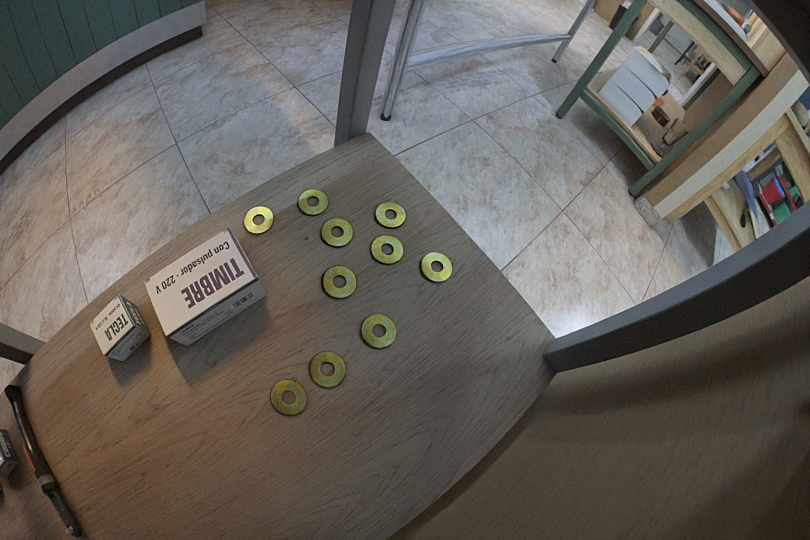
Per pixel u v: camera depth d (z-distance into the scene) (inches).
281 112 36.20
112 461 9.90
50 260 22.06
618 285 36.44
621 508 6.29
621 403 11.51
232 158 32.23
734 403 5.43
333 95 39.02
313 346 15.39
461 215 35.06
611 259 37.89
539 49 60.49
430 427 14.87
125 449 10.52
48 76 21.01
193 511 10.30
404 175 20.65
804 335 3.71
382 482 13.27
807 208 3.70
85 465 9.01
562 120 48.41
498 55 53.40
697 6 18.42
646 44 118.80
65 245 23.35
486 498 12.74
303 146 34.64
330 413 14.24
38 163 25.33
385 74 42.96
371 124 37.97
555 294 33.64
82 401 10.60
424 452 14.28
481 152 39.86
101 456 9.74
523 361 17.25
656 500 5.39
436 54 34.08
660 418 8.43
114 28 25.76
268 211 17.59
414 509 12.89
